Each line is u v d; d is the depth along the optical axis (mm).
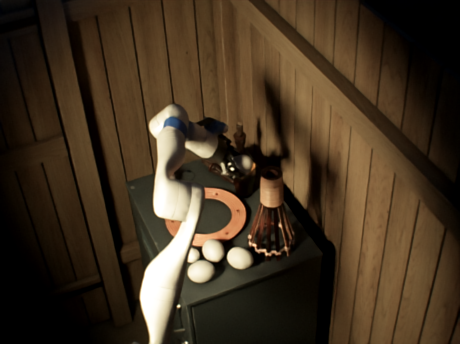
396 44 1493
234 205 2230
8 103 2260
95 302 3000
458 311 1577
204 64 2565
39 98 2298
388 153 1582
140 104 2555
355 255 2031
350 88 1721
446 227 1441
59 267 2790
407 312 1820
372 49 1594
